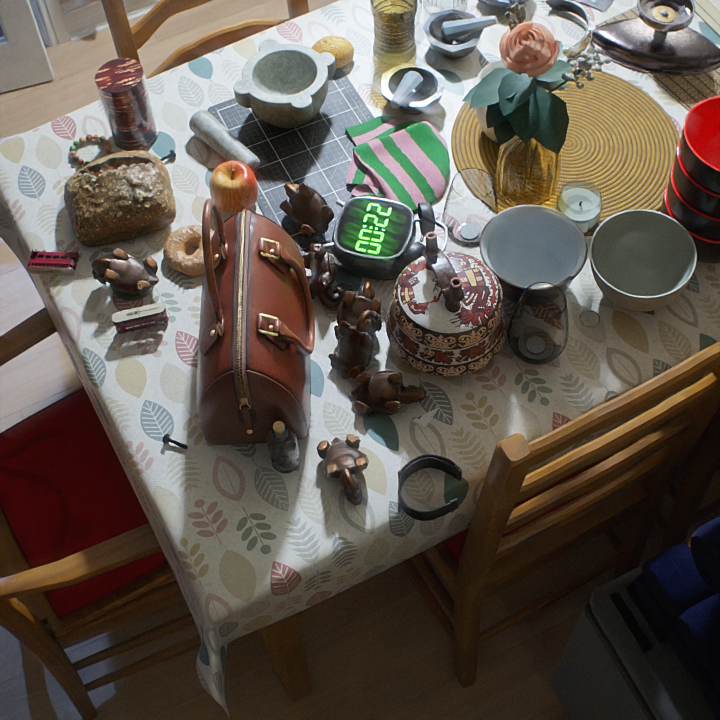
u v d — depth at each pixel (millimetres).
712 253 1554
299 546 1412
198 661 1428
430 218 1601
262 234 1455
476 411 1508
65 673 1838
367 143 1734
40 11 2935
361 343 1508
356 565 1466
